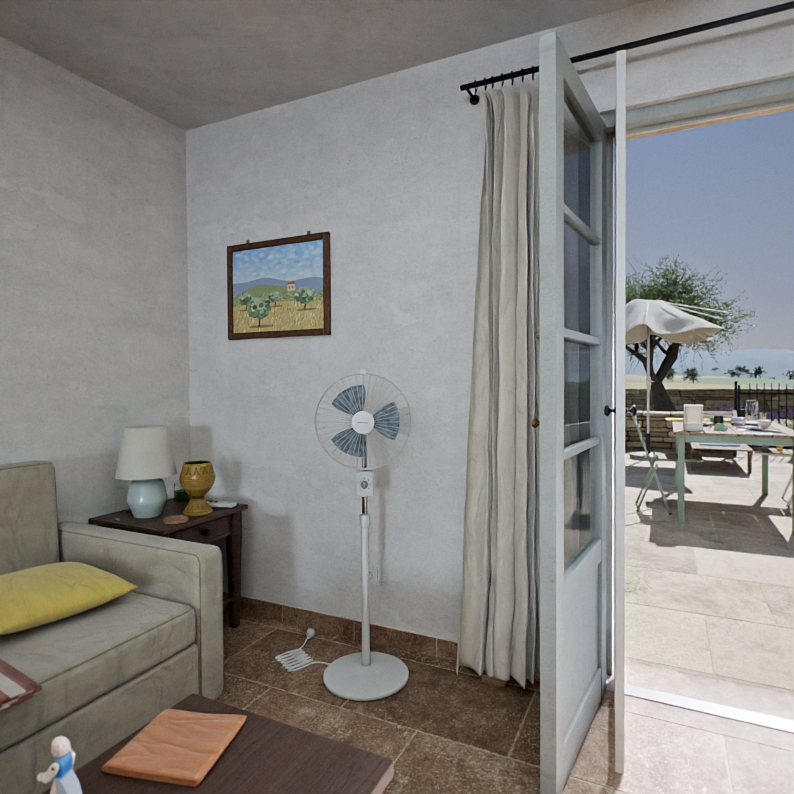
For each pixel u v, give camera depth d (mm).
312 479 2583
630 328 7348
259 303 2684
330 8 1946
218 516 2449
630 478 6410
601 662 1969
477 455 2118
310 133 2548
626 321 7552
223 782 973
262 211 2680
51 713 1376
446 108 2254
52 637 1584
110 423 2506
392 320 2382
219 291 2812
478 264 2080
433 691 2058
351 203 2460
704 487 5856
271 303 2652
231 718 1138
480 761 1679
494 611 2047
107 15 1976
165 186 2777
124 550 1979
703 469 7008
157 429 2368
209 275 2839
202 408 2880
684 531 4182
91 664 1474
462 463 2255
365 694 2009
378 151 2395
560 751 1516
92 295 2425
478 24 2039
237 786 963
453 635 2288
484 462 2096
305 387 2590
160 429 2380
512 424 2020
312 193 2550
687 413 4478
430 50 2198
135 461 2312
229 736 1080
